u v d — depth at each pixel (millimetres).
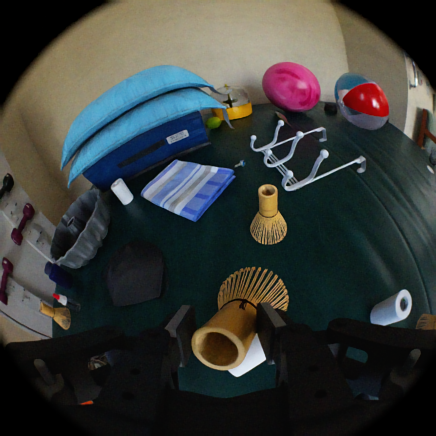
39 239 462
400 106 410
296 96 525
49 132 694
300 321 207
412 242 194
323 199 328
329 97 989
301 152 448
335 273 235
